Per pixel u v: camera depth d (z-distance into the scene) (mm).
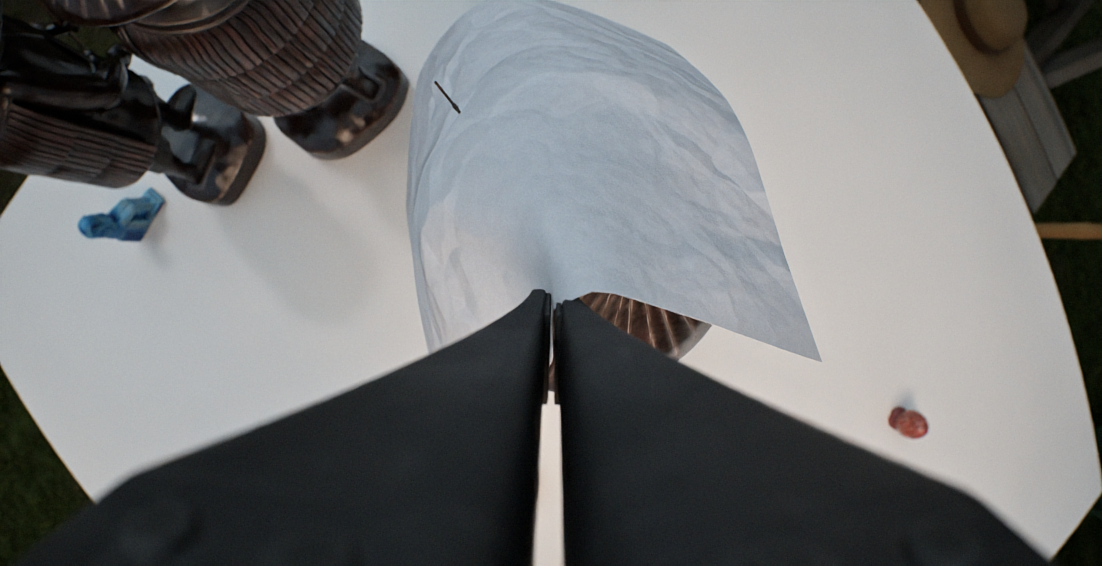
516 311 92
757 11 537
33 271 480
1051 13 1055
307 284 521
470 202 146
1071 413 655
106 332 500
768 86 547
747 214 157
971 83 885
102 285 494
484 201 142
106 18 153
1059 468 665
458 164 156
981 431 628
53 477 1219
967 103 576
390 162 517
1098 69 1450
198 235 503
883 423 604
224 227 506
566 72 166
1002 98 899
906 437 571
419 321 536
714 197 153
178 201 497
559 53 178
